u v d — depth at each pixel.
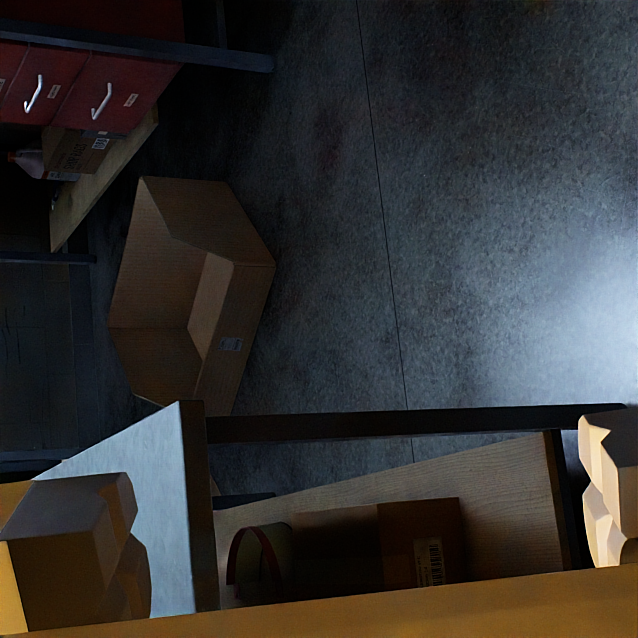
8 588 0.100
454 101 2.356
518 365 2.150
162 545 1.513
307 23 3.000
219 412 3.445
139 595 0.114
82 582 0.101
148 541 1.568
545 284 2.077
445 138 2.386
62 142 3.916
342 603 0.064
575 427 1.818
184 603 1.433
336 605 0.064
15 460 4.198
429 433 1.673
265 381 3.237
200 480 1.448
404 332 2.534
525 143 2.134
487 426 1.726
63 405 4.785
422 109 2.471
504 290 2.192
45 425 4.727
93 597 0.101
